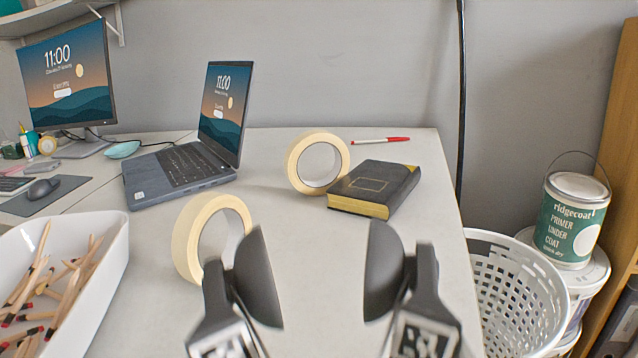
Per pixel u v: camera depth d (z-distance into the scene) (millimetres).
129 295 370
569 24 713
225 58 995
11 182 756
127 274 409
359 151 775
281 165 731
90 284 290
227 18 940
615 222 708
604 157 773
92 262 395
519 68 805
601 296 736
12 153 1047
